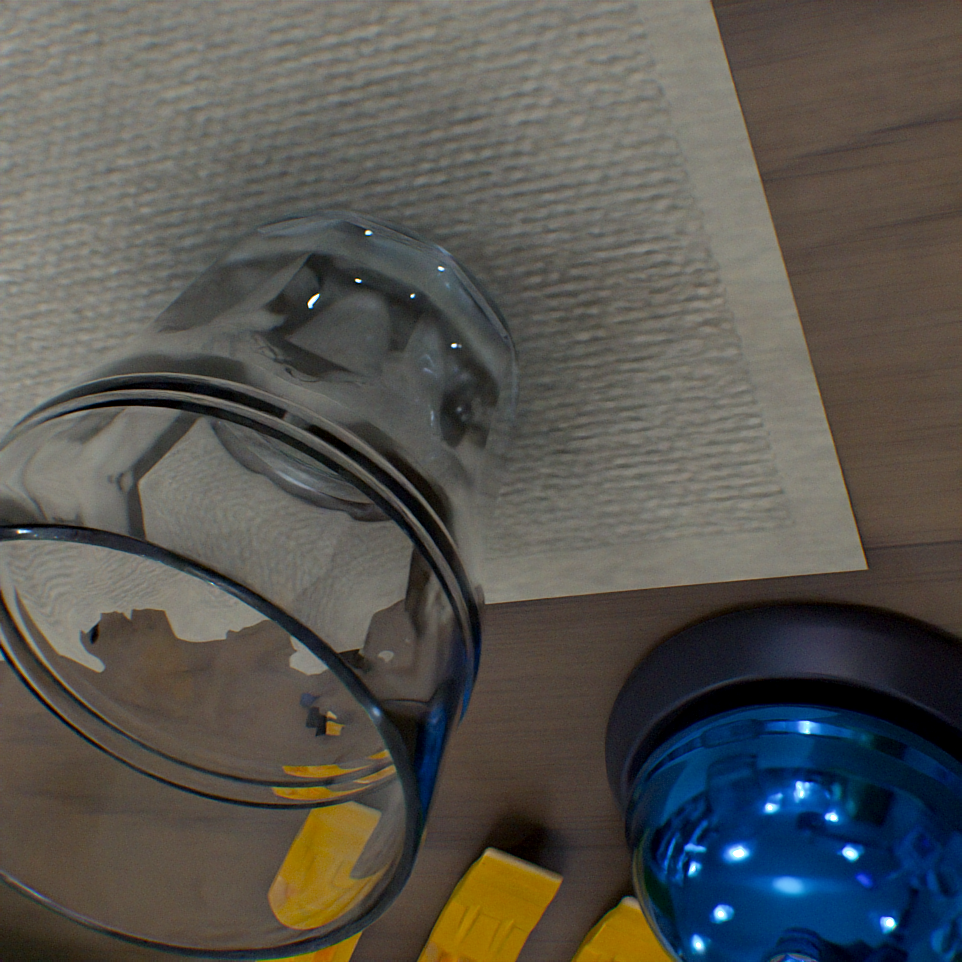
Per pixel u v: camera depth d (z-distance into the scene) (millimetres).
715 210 280
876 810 299
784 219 278
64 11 289
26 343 333
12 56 296
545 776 368
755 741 310
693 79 268
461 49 275
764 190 276
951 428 293
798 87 265
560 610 339
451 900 395
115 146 302
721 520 316
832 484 305
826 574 318
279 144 293
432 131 285
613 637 340
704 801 309
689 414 304
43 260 320
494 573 338
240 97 290
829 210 275
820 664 314
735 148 273
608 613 337
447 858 392
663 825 315
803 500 309
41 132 304
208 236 308
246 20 281
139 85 293
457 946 404
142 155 301
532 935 400
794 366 293
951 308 280
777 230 280
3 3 291
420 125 284
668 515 319
